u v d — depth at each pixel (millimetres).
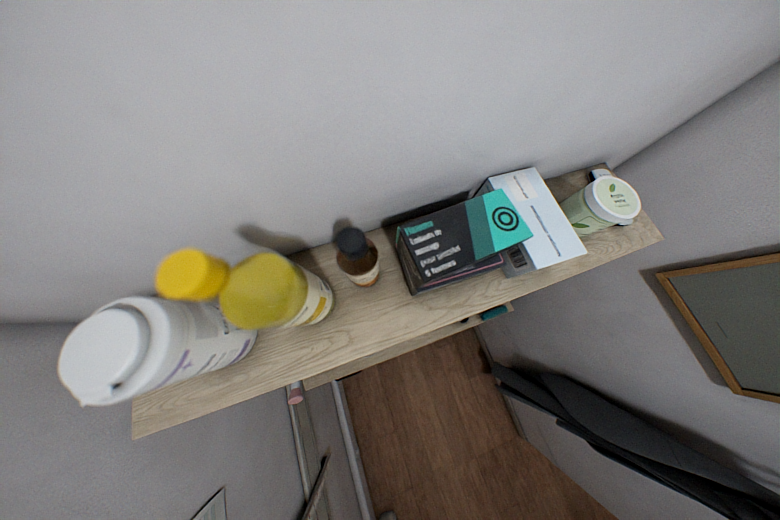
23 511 241
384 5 116
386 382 1682
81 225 180
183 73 114
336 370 951
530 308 1071
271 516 624
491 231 278
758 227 370
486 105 210
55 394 301
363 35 126
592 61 198
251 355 330
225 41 108
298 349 336
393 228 411
